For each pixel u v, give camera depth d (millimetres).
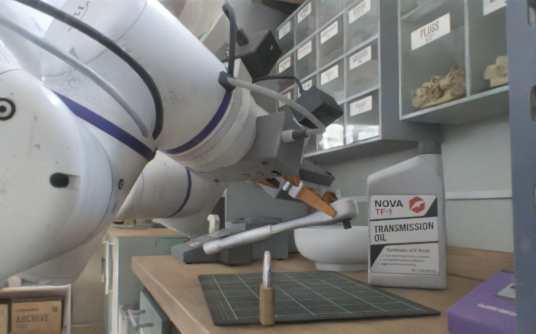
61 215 204
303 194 626
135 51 349
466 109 899
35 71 699
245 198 1631
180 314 711
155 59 361
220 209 2216
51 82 355
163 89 373
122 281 2730
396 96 1059
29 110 201
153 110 372
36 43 262
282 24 1588
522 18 257
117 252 2798
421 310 654
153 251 2802
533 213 248
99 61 340
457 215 1056
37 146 201
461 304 530
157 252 2810
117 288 2725
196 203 724
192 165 450
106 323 3483
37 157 200
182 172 682
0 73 200
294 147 484
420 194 864
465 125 1040
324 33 1298
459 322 514
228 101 422
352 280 929
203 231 2181
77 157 209
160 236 2821
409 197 869
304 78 1416
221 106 416
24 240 198
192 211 734
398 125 1057
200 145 424
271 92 409
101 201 280
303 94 655
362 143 1110
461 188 1047
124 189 380
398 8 1022
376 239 881
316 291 805
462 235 1041
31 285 3618
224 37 1968
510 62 264
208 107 406
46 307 3601
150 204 630
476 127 1010
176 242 2853
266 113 715
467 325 502
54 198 201
